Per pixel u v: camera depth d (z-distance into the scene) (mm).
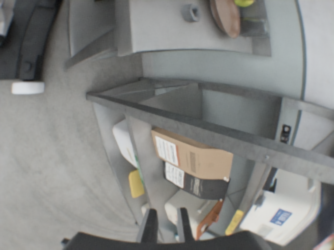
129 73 1021
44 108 639
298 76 424
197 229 615
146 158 613
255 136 260
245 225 410
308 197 248
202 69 765
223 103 752
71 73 722
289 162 192
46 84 619
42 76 587
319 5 177
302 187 297
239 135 272
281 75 485
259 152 235
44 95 624
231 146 276
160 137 564
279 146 217
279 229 292
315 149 427
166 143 550
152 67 1018
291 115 503
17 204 463
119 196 1180
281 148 210
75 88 766
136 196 1146
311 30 286
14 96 467
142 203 1239
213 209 686
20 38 321
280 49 443
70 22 437
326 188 287
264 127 625
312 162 154
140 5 144
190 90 727
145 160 611
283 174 388
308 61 361
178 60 849
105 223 1099
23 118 537
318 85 358
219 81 723
